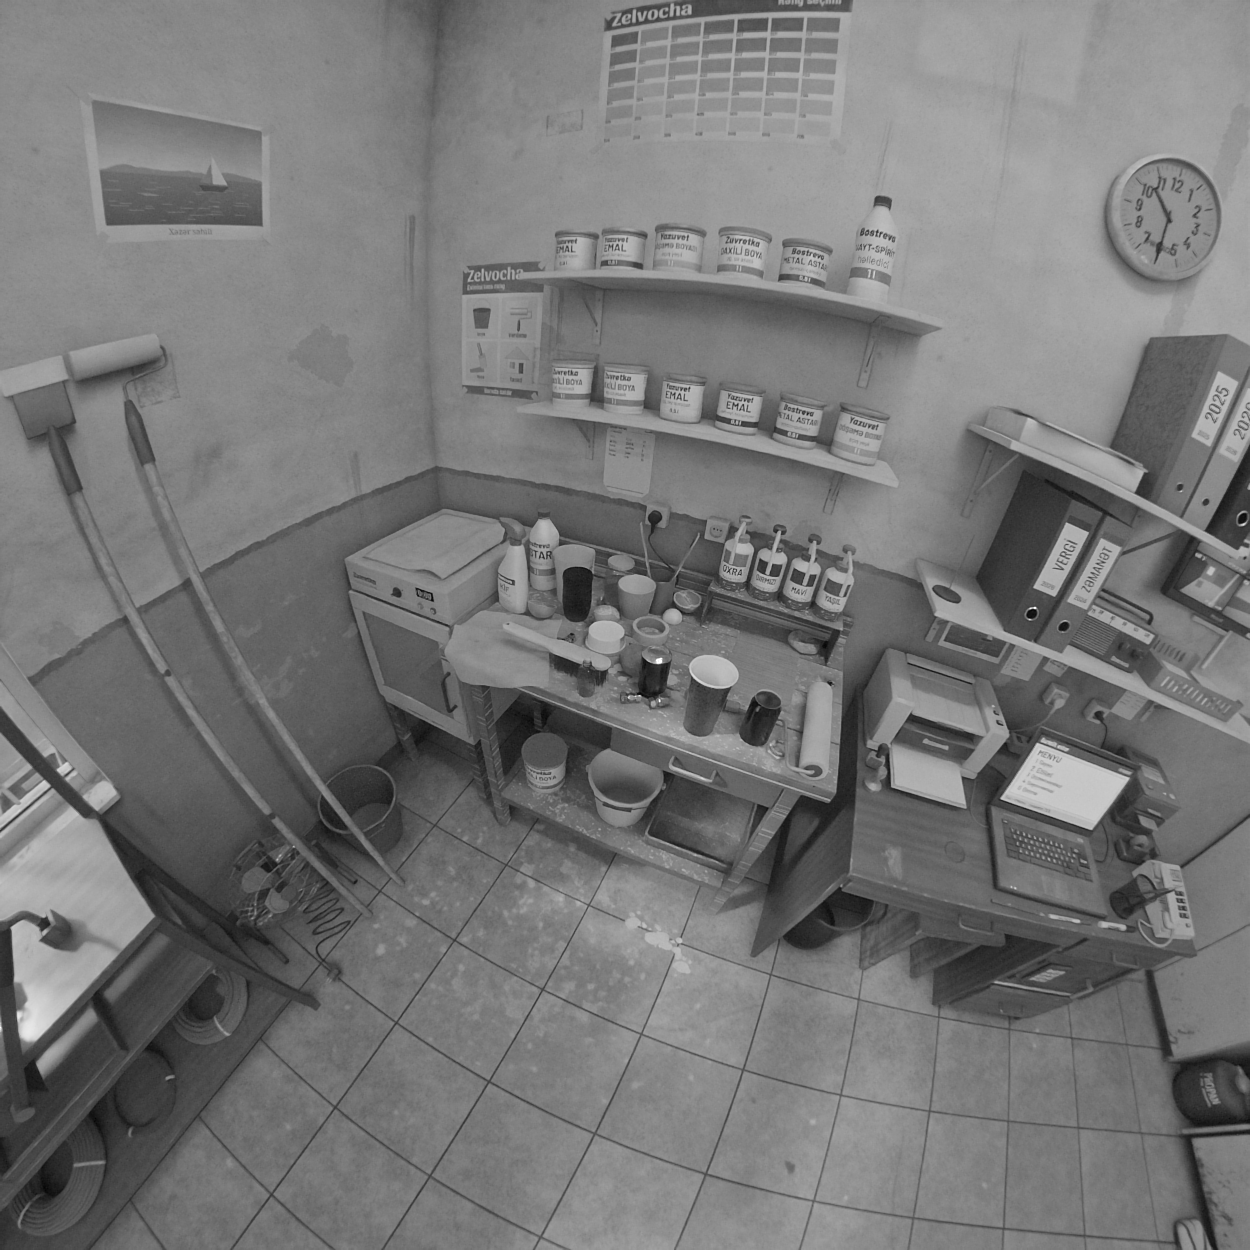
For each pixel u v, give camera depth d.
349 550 1.308
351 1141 0.701
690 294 0.930
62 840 0.552
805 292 0.679
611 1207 0.657
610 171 0.798
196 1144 0.548
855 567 1.145
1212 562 0.572
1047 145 0.391
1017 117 0.386
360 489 1.266
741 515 1.209
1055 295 0.568
